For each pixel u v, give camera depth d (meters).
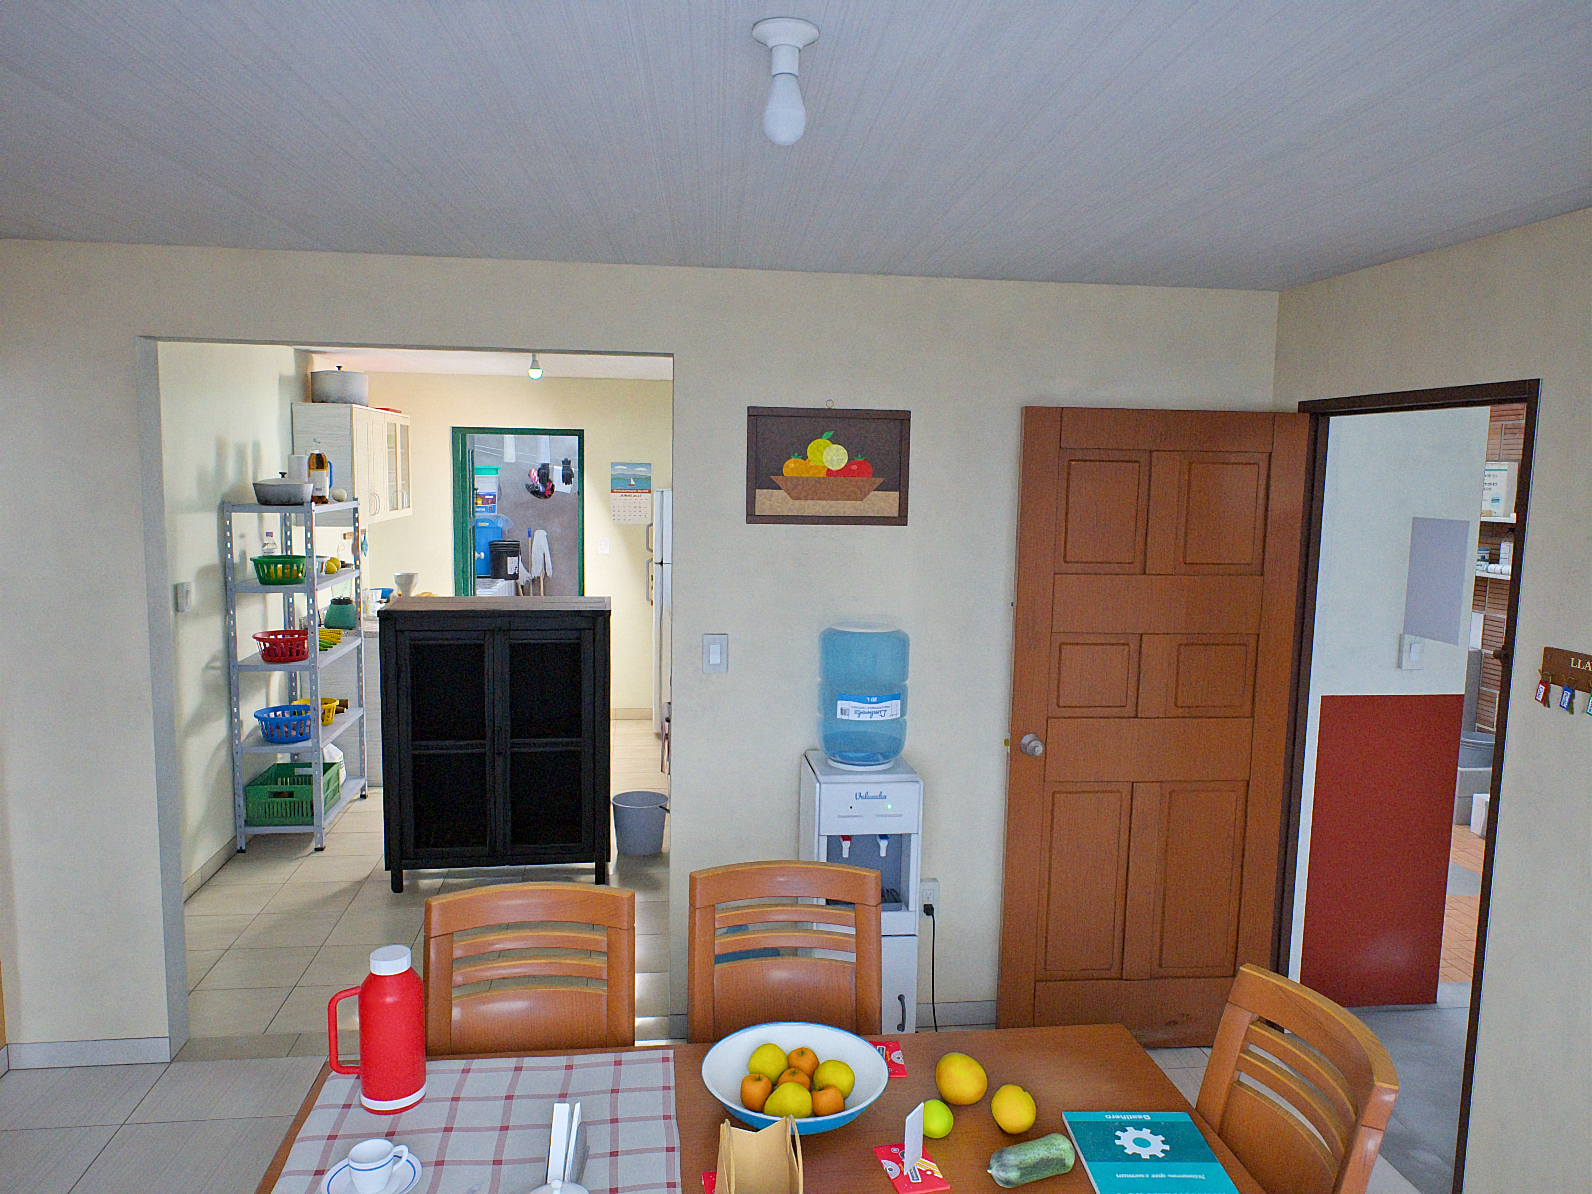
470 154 2.147
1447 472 3.710
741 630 3.473
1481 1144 2.694
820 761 3.324
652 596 7.994
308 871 4.993
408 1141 1.782
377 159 2.197
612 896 2.249
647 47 1.578
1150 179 2.232
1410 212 2.471
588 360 6.438
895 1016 3.263
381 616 4.607
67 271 3.112
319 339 3.217
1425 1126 3.195
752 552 3.449
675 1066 2.021
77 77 1.747
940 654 3.565
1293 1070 3.480
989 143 2.008
